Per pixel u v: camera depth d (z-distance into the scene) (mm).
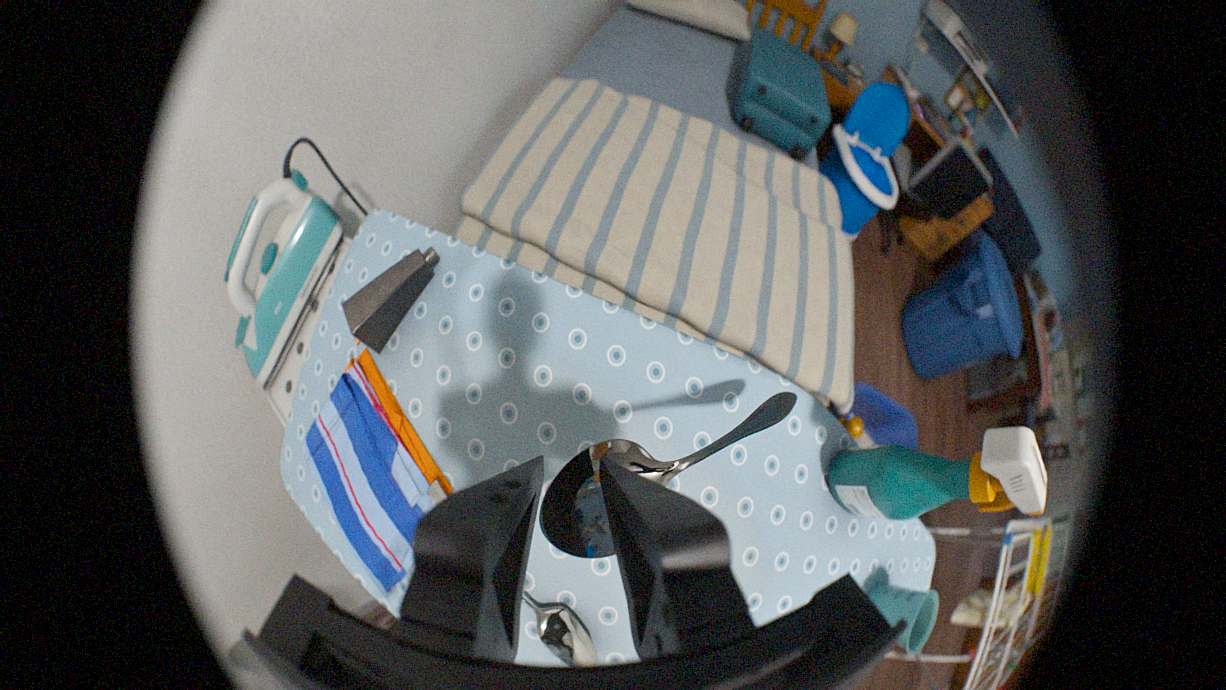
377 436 217
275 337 224
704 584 57
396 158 531
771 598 215
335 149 354
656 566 62
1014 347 587
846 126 1061
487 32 643
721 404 273
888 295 1420
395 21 356
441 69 552
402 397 246
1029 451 52
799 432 269
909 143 1374
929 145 1263
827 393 648
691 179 792
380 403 235
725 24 1201
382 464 209
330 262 292
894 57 1085
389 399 238
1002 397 892
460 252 299
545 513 106
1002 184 939
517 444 247
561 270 749
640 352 282
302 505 183
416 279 263
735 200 785
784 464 259
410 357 259
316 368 237
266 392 225
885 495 174
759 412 191
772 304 696
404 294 256
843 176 1115
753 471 255
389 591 174
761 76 845
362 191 461
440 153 679
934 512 1009
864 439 1079
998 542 232
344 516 179
